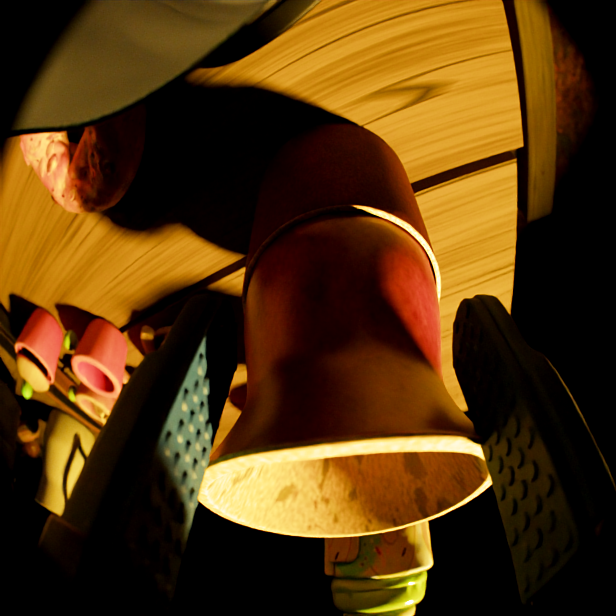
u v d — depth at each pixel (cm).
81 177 11.7
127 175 12.4
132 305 22.0
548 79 59.9
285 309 9.1
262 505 11.0
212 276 21.1
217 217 17.2
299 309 8.8
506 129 12.9
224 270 20.7
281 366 8.3
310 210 10.1
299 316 8.7
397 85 12.3
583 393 228.0
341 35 10.9
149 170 14.8
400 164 14.1
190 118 13.2
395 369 7.3
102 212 16.2
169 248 18.5
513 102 11.9
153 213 16.7
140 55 5.1
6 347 24.6
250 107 13.1
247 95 12.7
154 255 18.8
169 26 7.1
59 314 22.7
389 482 11.9
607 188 86.3
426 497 10.8
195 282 20.5
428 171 15.2
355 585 14.3
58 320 23.3
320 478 12.4
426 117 13.3
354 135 13.0
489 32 9.8
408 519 11.3
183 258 19.1
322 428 5.6
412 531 15.4
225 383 7.0
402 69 11.8
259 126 13.8
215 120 13.4
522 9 48.4
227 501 9.5
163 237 17.9
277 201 11.6
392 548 14.6
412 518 11.2
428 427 5.4
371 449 5.3
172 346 5.5
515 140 13.2
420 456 11.0
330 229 9.7
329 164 11.5
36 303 21.7
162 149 14.1
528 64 59.0
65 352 27.1
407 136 14.0
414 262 9.8
